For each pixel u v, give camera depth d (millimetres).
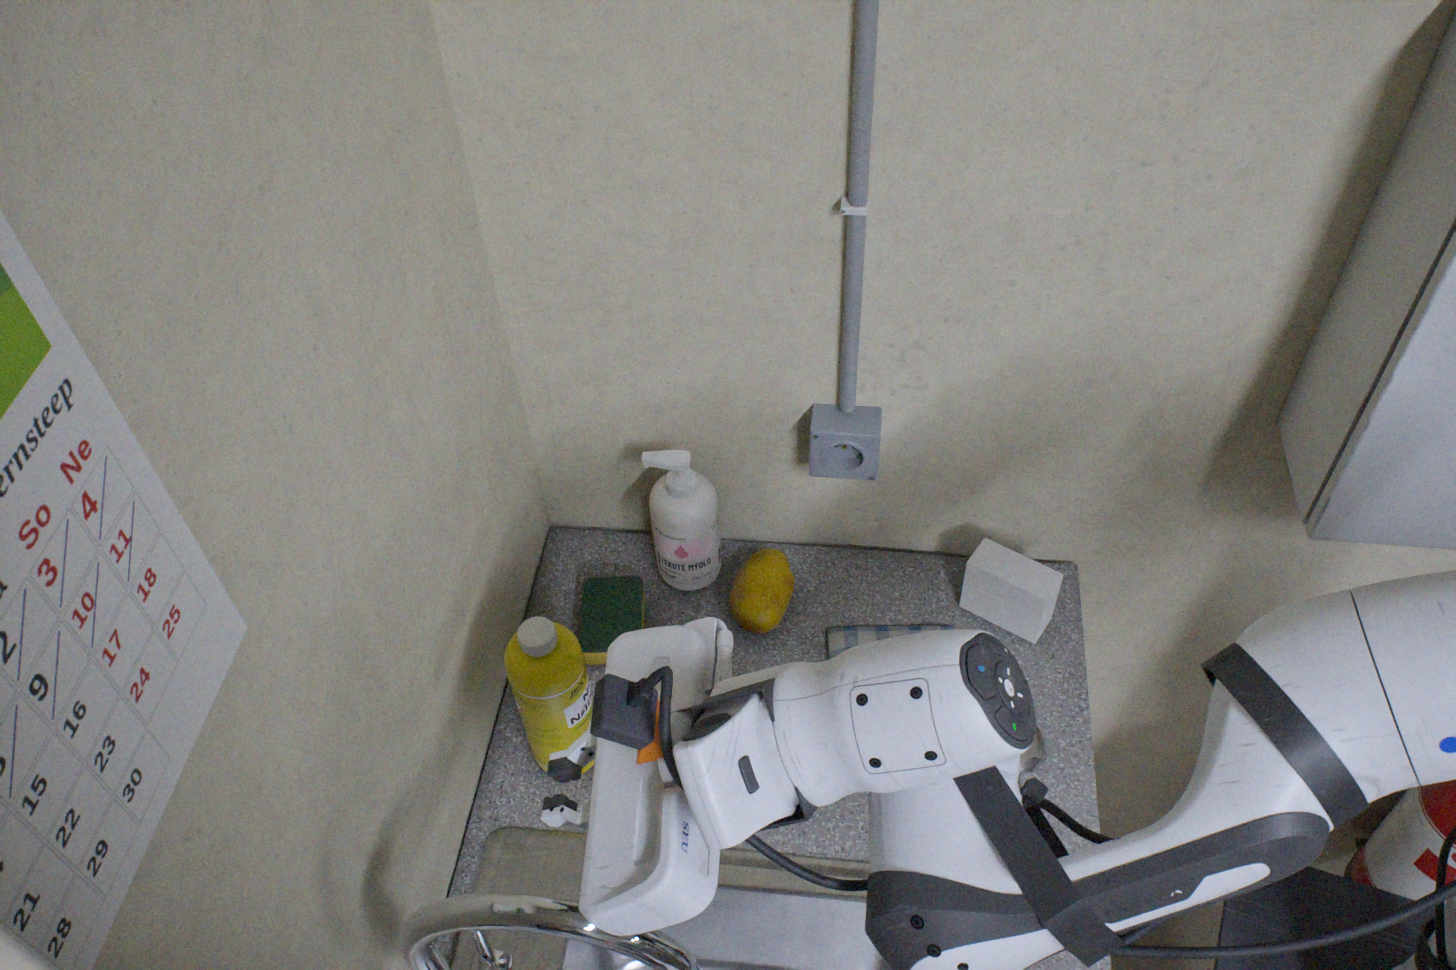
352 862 929
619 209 1097
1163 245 1055
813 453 1249
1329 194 998
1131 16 906
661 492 1290
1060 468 1282
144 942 654
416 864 1071
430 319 1017
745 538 1437
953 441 1271
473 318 1127
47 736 548
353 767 918
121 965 634
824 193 1058
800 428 1284
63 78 543
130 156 596
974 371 1193
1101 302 1110
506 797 1219
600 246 1132
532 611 1367
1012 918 677
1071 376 1182
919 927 689
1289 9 888
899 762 688
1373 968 1207
